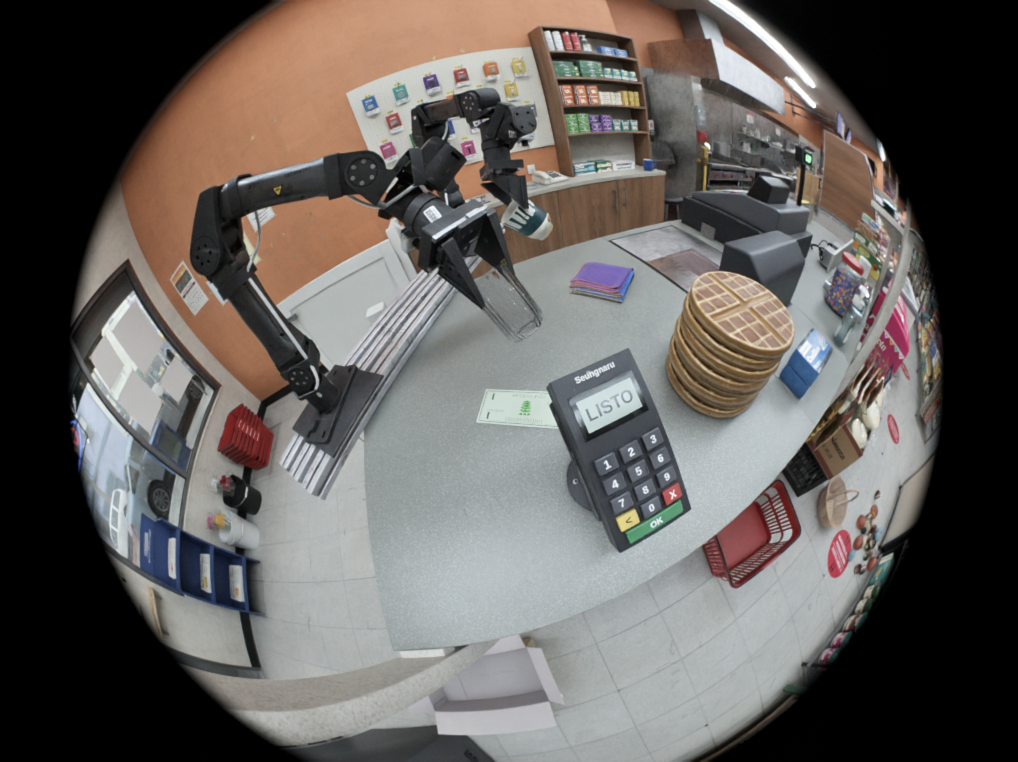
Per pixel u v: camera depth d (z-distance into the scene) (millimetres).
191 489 930
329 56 569
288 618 846
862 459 549
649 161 1499
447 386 501
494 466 380
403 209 296
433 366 545
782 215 377
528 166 1641
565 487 337
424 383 520
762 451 272
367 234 1650
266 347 322
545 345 510
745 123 1866
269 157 922
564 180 1564
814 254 511
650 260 622
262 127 726
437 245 299
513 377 478
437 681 154
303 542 1231
